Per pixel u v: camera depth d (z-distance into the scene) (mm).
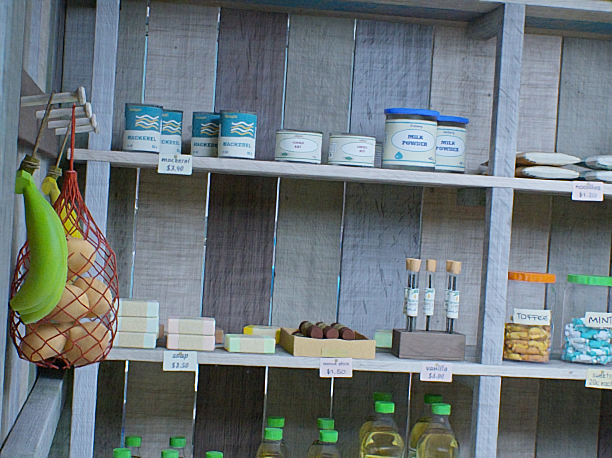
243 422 2566
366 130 2586
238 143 2222
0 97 685
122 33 2507
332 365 2239
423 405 2621
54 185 1813
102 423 2523
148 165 2256
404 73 2595
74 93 1387
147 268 2528
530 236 2646
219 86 2540
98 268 2179
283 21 2555
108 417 2524
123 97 2511
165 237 2532
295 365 2231
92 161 2172
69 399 2433
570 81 2649
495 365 2289
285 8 2492
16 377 1798
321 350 2252
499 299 2288
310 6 2448
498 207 2282
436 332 2340
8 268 752
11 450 1589
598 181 2339
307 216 2574
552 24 2487
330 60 2572
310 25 2564
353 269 2590
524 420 2655
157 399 2539
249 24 2545
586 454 2677
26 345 1581
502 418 2648
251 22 2546
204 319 2245
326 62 2571
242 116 2222
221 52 2538
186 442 2550
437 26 2602
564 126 2649
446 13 2432
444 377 2271
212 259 2548
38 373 2274
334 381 2592
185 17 2526
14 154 747
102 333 1596
